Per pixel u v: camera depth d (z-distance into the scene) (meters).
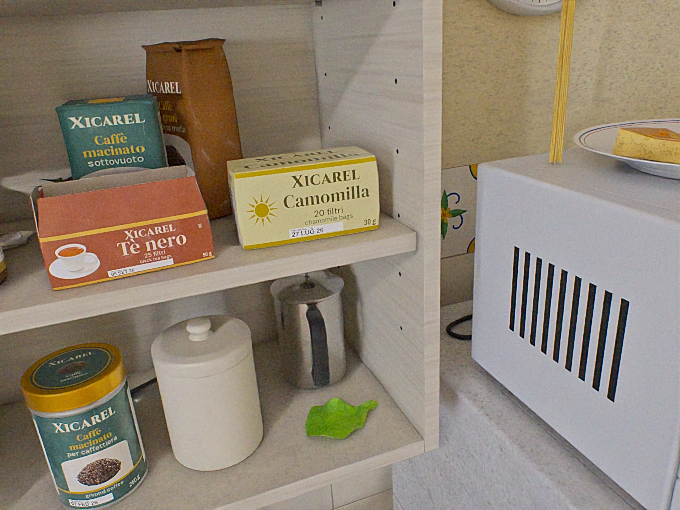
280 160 0.498
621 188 0.459
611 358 0.451
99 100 0.488
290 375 0.679
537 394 0.556
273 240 0.489
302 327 0.642
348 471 0.555
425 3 0.422
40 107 0.596
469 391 0.633
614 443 0.466
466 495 0.663
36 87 0.589
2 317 0.399
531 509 0.534
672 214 0.389
